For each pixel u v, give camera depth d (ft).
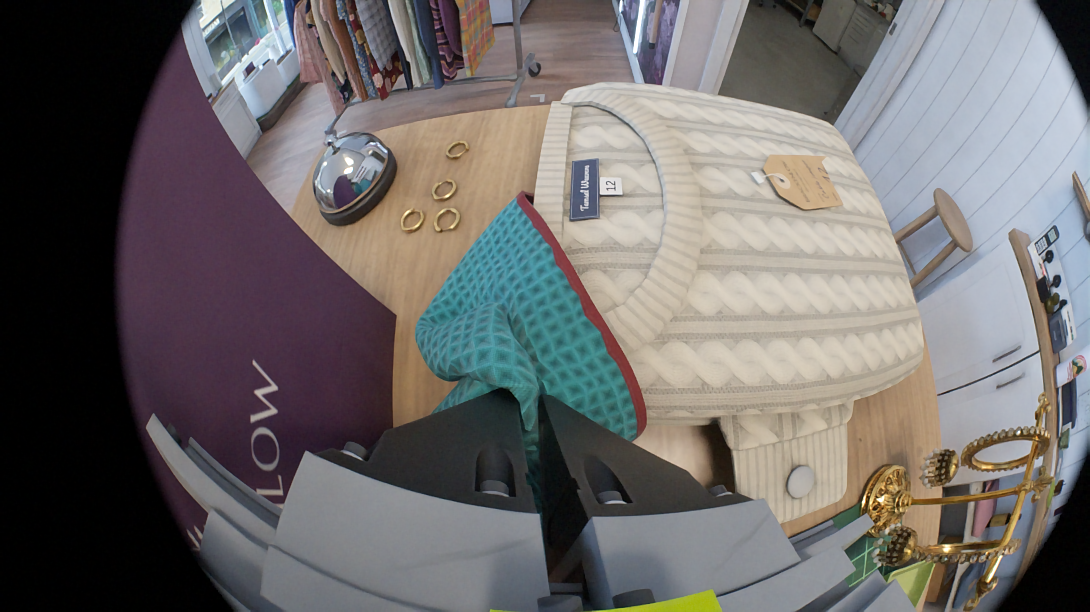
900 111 3.746
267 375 0.213
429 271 0.655
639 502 0.188
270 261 0.241
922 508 0.461
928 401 0.606
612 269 0.507
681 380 0.450
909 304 0.544
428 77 4.145
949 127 2.748
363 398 0.429
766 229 0.562
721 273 0.517
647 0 4.474
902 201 4.199
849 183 0.657
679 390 0.446
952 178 2.956
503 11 6.615
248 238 0.197
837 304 0.518
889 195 4.507
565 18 7.380
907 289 0.564
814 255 0.553
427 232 0.695
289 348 0.266
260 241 0.220
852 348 0.484
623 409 0.417
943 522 2.186
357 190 0.638
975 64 1.697
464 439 0.208
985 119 1.941
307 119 5.269
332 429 0.322
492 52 6.298
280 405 0.225
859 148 5.087
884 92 3.796
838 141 0.743
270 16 3.595
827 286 0.531
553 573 0.186
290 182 4.351
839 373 0.464
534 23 7.153
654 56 4.532
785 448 0.471
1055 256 1.014
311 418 0.281
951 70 2.258
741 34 8.111
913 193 3.900
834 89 7.416
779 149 0.672
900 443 0.556
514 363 0.329
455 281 0.559
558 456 0.243
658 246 0.528
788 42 8.627
